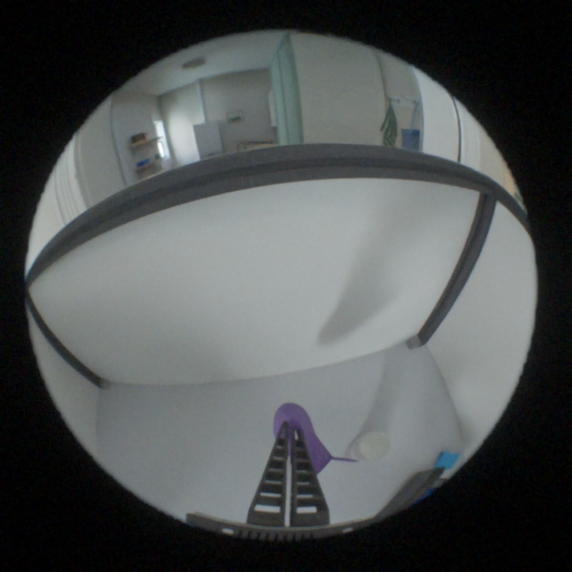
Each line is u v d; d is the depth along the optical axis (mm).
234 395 584
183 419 520
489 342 315
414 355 602
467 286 403
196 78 1939
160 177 176
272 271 340
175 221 252
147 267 292
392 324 533
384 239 326
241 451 450
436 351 556
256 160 185
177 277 317
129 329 388
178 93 2206
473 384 355
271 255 318
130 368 517
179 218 251
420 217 301
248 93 2541
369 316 479
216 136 2811
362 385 565
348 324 486
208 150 2957
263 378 623
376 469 360
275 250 313
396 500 197
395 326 545
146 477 328
